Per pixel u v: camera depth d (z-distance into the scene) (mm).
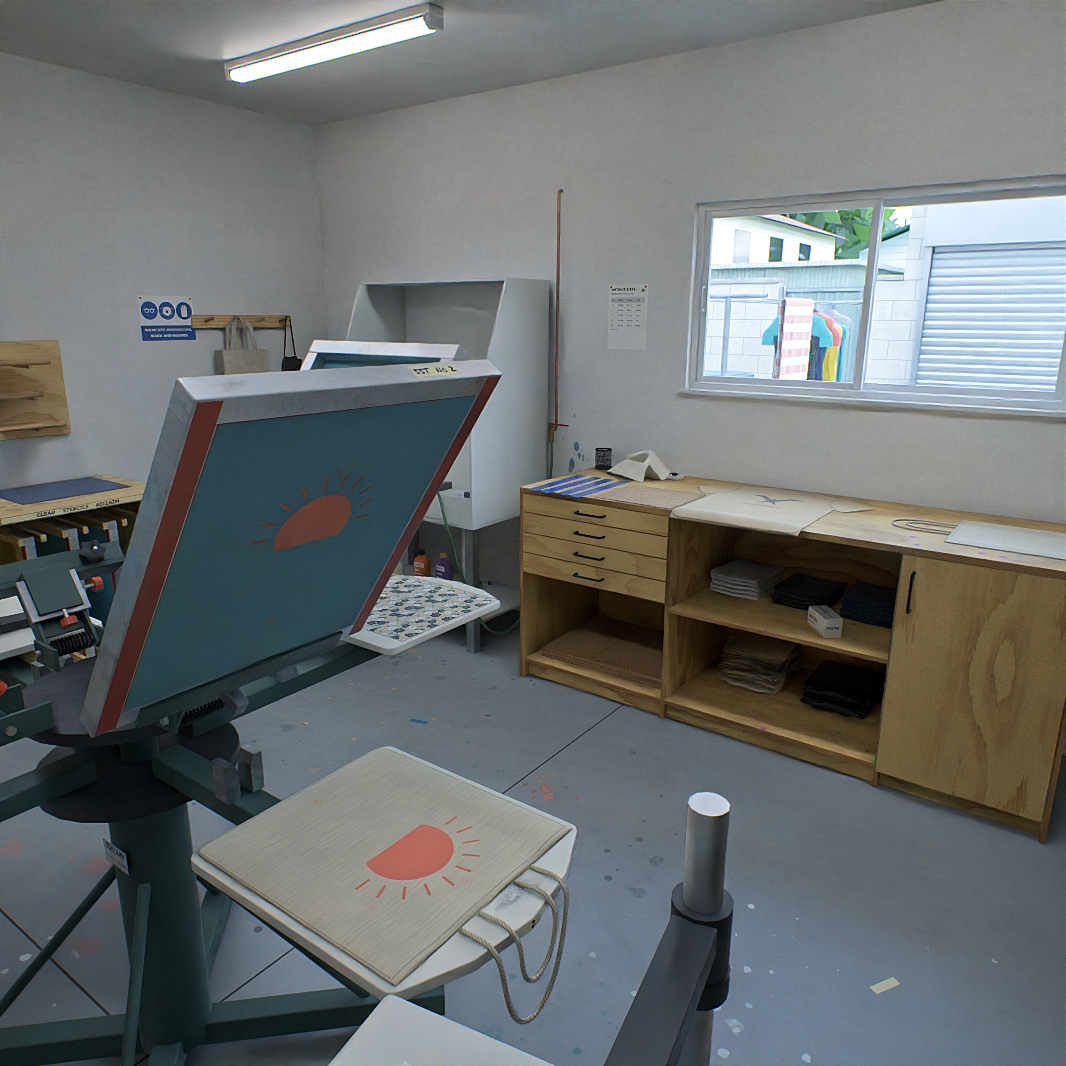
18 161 3585
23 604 1689
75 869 2445
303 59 3320
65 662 1818
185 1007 1748
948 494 3176
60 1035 1772
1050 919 2263
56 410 3858
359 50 3189
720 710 3263
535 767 3010
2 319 3632
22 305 3687
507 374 3857
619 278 3817
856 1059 1832
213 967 2080
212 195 4336
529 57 3499
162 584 1006
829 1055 1842
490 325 4258
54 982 2031
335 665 2002
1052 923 2248
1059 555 2532
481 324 4292
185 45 3369
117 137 3903
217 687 1291
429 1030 703
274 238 4681
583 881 2404
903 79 2974
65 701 1535
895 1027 1916
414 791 1331
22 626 2019
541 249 4036
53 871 2435
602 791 2860
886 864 2487
